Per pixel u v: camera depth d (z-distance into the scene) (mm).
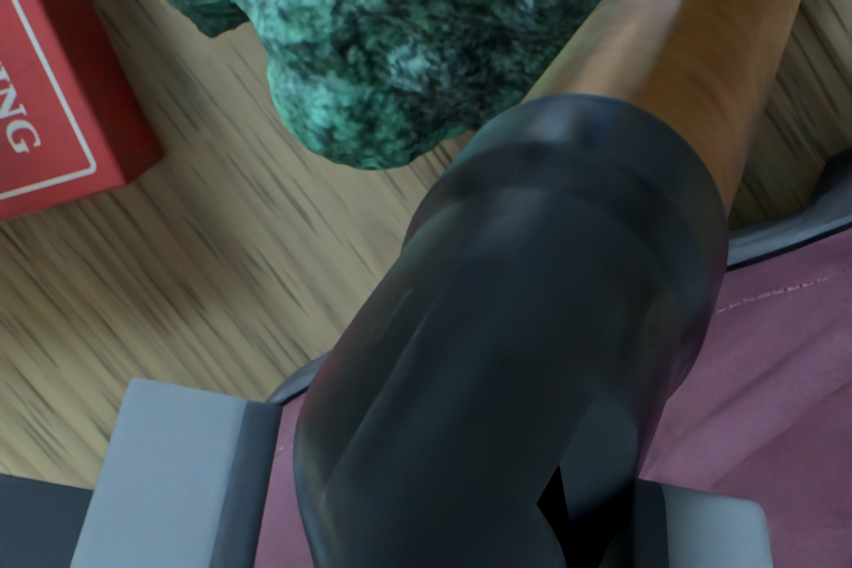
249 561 64
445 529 57
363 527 56
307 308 359
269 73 284
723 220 95
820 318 244
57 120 324
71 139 326
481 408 64
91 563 62
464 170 86
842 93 314
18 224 360
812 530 176
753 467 199
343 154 288
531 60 278
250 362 369
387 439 60
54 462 394
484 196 82
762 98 123
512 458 62
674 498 74
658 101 98
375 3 264
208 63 332
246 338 366
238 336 366
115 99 331
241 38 328
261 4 271
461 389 64
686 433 228
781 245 291
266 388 372
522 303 71
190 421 69
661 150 90
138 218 354
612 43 107
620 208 83
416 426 61
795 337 243
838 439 193
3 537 66
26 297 370
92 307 368
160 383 71
